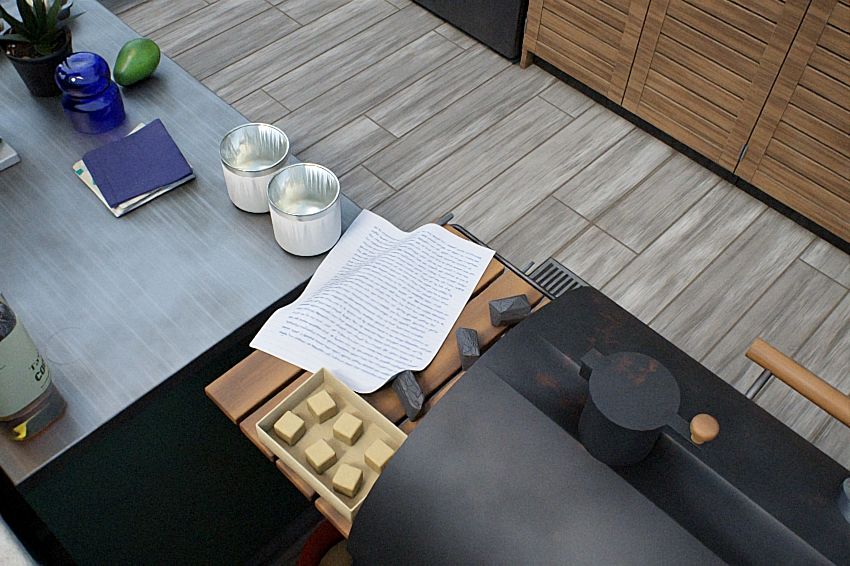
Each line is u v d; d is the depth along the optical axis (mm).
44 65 1268
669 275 2186
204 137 1280
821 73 1958
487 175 2385
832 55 1912
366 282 1080
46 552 1637
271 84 2592
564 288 2146
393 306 1075
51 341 1046
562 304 890
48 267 1117
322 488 900
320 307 1048
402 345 1047
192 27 2752
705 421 680
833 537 734
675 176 2411
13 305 1077
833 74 1936
